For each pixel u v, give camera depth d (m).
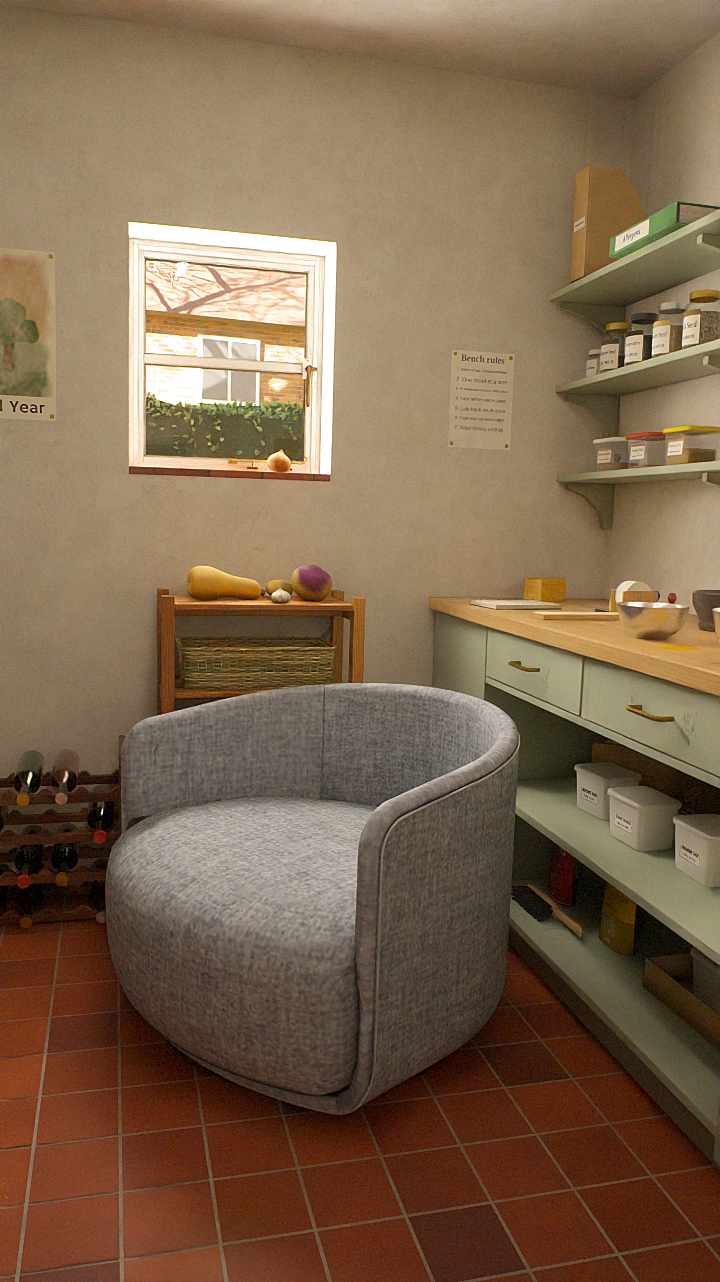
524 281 2.947
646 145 2.885
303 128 2.724
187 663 2.574
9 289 2.595
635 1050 1.864
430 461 2.955
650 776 2.470
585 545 3.123
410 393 2.909
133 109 2.608
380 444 2.909
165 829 2.168
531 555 3.081
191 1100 1.839
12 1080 1.884
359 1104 1.714
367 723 2.502
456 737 2.336
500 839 1.924
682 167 2.702
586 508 3.105
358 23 2.550
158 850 2.058
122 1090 1.864
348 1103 1.719
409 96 2.784
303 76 2.704
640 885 1.901
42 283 2.613
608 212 2.727
